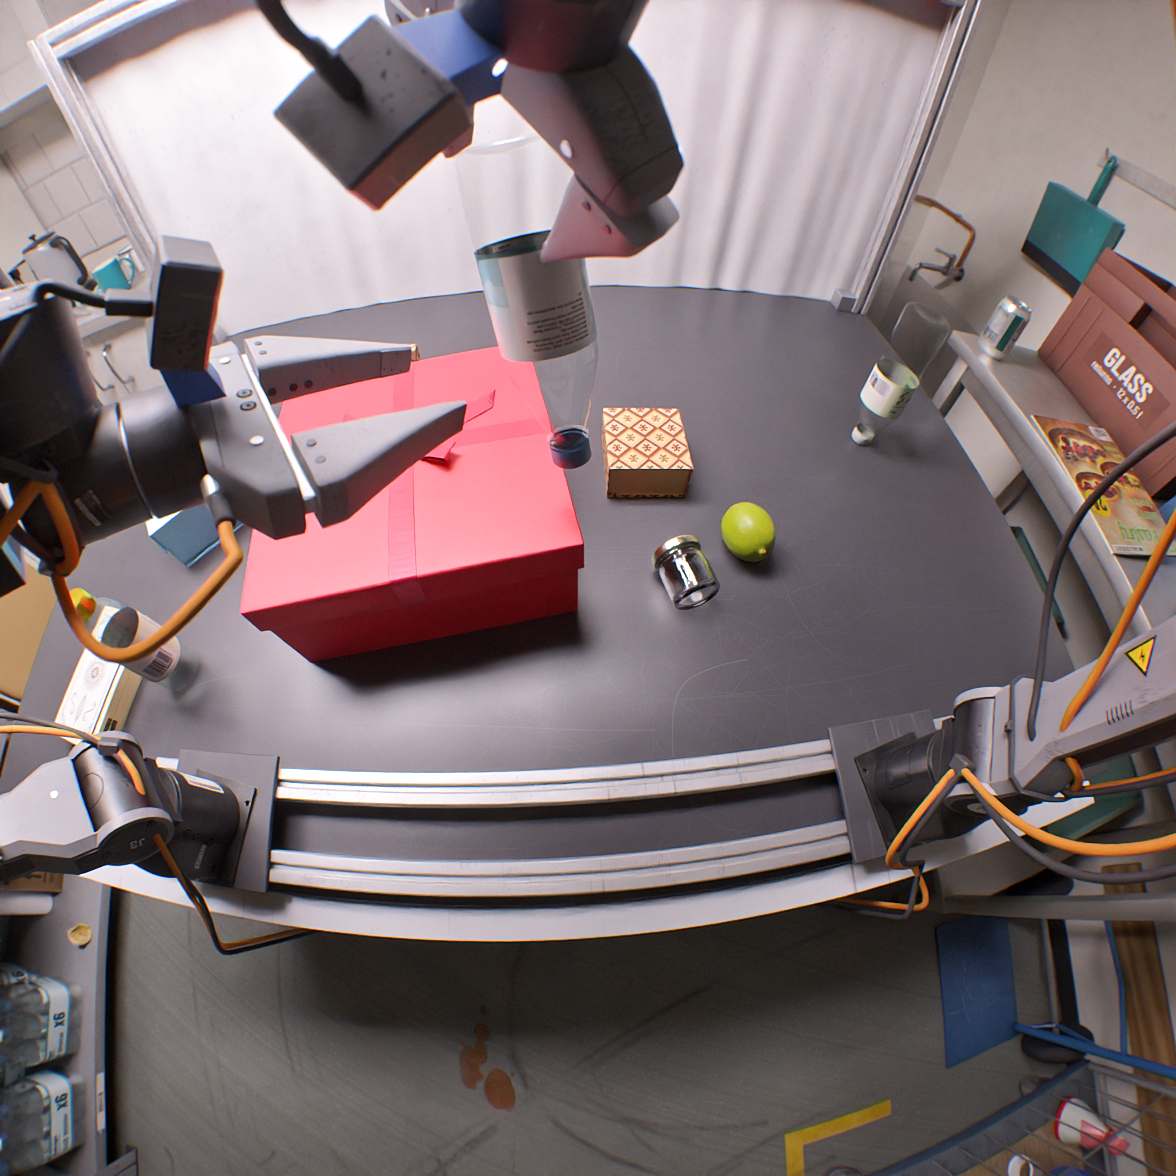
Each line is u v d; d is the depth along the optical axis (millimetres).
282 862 347
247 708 445
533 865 358
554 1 71
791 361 742
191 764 378
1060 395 634
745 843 364
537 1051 832
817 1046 806
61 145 678
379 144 93
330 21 388
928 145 525
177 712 438
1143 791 674
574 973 928
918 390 727
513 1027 860
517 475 429
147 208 549
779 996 881
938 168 1036
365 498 198
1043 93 601
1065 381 647
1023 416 587
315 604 374
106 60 319
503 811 406
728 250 795
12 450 101
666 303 826
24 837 172
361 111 88
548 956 948
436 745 435
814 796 408
